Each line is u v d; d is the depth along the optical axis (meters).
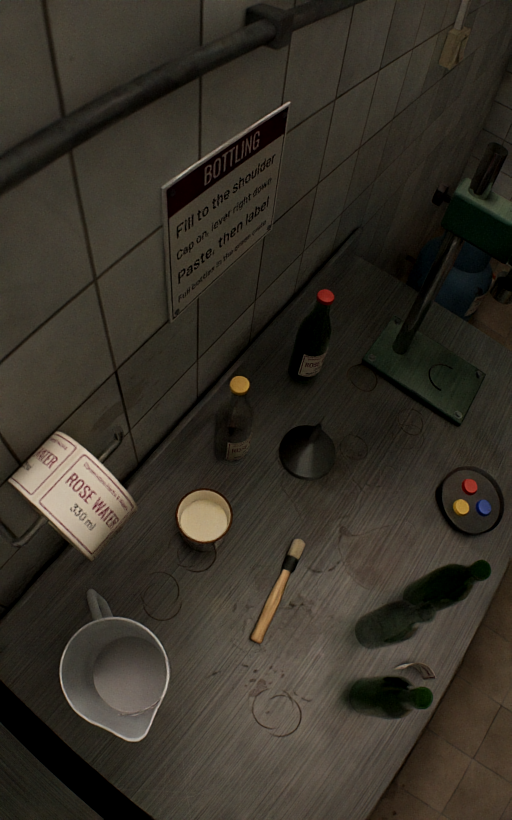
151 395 0.715
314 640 0.756
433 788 1.284
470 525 0.851
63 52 0.286
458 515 0.861
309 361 0.923
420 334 1.050
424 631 0.762
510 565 1.652
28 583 0.715
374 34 0.624
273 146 0.578
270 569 0.813
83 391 0.556
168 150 0.437
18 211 0.339
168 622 0.766
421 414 0.966
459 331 1.075
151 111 0.387
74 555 0.757
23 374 0.450
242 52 0.374
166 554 0.821
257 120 0.525
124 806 1.109
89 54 0.303
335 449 0.925
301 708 0.703
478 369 1.011
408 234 1.801
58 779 0.620
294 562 0.800
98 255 0.445
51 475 0.440
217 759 0.662
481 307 2.257
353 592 0.795
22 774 0.619
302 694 0.714
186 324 0.679
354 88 0.679
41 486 0.434
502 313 2.246
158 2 0.318
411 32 0.727
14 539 0.445
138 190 0.437
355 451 0.923
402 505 0.873
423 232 2.124
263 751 0.670
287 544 0.835
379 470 0.906
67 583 0.789
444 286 1.743
